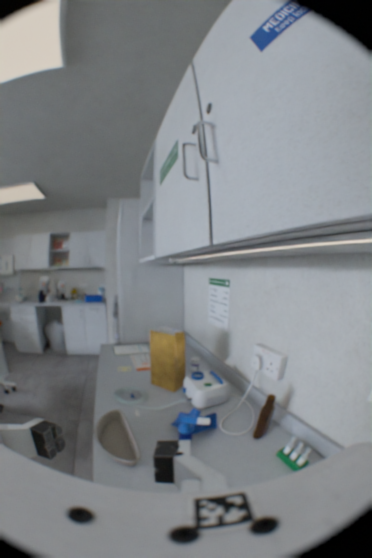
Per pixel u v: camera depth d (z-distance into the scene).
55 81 0.629
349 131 0.082
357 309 0.316
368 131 0.063
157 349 0.821
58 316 3.485
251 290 0.750
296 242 0.237
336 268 0.382
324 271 0.421
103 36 0.369
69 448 1.112
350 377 0.301
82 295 3.566
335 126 0.094
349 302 0.341
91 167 1.950
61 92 0.749
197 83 0.343
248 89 0.190
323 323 0.419
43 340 3.097
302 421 0.407
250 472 0.314
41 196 2.492
